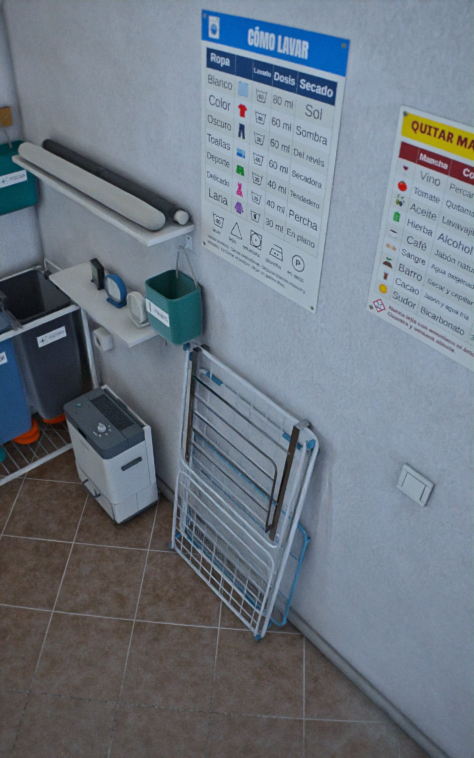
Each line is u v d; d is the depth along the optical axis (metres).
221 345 1.737
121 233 1.916
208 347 1.784
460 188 0.943
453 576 1.373
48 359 2.385
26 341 2.271
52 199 2.233
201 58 1.271
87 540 2.425
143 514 2.536
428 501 1.334
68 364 2.471
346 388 1.391
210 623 2.166
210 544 2.433
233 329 1.652
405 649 1.672
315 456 1.548
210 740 1.843
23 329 2.187
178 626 2.152
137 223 1.554
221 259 1.553
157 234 1.524
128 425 2.245
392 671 1.784
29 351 2.304
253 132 1.254
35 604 2.191
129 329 1.849
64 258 2.386
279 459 1.761
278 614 2.119
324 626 2.008
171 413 2.213
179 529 2.484
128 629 2.135
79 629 2.125
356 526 1.600
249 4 1.100
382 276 1.159
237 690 1.975
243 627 2.157
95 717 1.884
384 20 0.906
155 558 2.373
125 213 1.551
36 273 2.493
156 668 2.026
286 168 1.228
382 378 1.284
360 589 1.723
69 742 1.816
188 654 2.070
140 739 1.836
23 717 1.868
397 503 1.424
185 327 1.692
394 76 0.941
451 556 1.350
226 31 1.177
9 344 2.218
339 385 1.406
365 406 1.366
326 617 1.967
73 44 1.649
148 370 2.208
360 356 1.308
